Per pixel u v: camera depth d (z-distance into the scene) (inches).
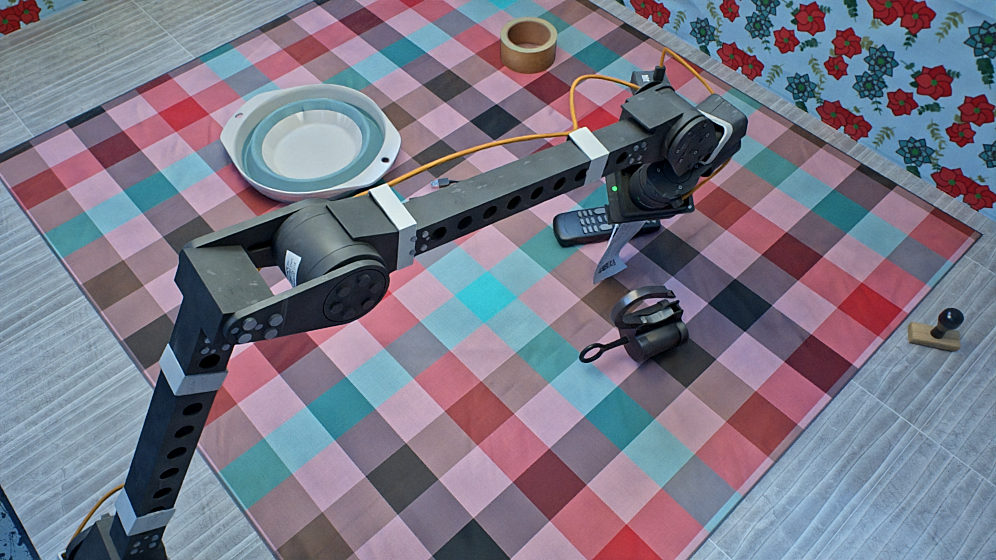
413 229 23.10
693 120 28.71
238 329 19.74
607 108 51.02
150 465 23.50
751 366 39.34
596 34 55.73
